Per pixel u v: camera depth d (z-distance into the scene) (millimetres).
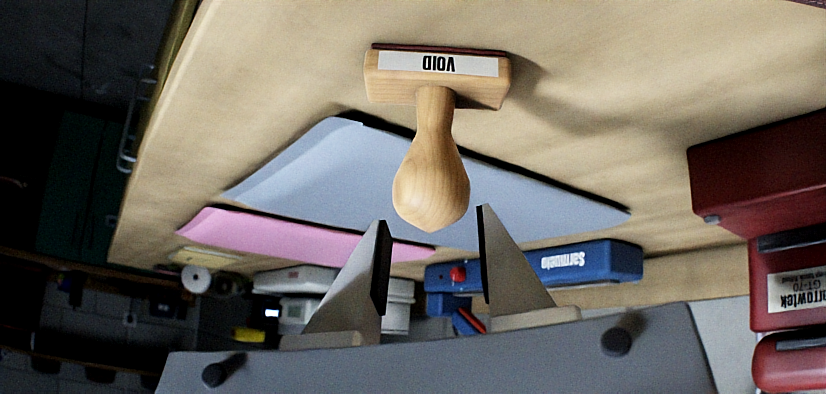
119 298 2770
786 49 170
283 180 375
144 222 664
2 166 2406
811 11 142
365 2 183
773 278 314
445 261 797
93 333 2621
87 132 2271
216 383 99
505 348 93
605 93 238
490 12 185
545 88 240
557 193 375
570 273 593
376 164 320
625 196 403
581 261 583
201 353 108
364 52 220
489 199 381
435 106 209
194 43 214
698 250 619
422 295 1121
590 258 573
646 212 448
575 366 86
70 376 2466
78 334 2560
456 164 199
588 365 85
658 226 499
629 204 426
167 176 428
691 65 200
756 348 319
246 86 255
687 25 172
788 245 298
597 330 90
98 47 1810
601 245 563
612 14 175
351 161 317
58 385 2403
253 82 251
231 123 305
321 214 464
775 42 168
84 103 2336
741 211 262
